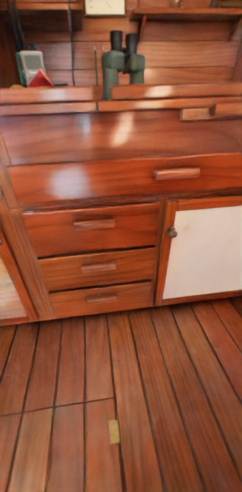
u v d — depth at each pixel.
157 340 0.898
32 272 0.756
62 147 0.530
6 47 0.718
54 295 0.810
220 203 0.665
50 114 0.487
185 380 0.765
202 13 0.787
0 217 0.618
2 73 0.659
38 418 0.686
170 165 0.572
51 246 0.676
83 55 0.884
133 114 0.508
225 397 0.718
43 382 0.774
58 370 0.813
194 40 0.902
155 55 0.914
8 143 0.510
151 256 0.758
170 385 0.753
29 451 0.621
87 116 0.498
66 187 0.571
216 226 0.722
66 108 0.463
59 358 0.851
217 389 0.738
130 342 0.892
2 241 0.643
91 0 0.792
